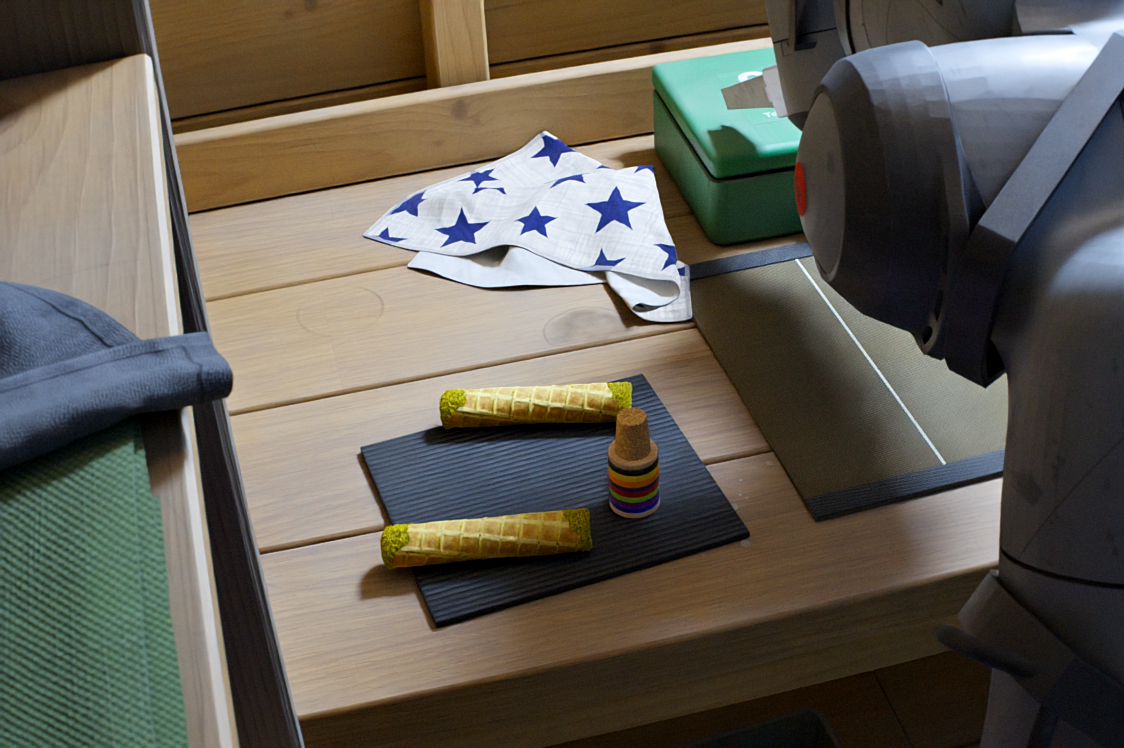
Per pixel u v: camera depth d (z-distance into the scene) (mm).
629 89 1461
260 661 767
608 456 1080
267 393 1220
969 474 1111
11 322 441
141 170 517
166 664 340
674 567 1061
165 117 607
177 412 419
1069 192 589
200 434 686
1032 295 578
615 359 1235
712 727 1839
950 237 582
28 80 573
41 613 348
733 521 1085
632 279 1304
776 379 1204
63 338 443
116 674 334
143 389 400
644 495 1081
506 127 1452
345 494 1129
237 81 1468
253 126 1395
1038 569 569
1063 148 585
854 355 1222
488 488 1121
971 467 1117
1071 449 548
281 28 1451
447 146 1448
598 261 1319
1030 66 608
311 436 1179
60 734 322
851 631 1050
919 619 1060
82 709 327
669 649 1016
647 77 1458
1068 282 558
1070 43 621
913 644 1150
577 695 1019
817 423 1163
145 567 363
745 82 1265
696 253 1341
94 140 535
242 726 788
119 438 396
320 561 1078
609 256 1317
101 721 324
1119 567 540
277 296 1318
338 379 1230
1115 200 589
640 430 1058
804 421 1165
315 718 976
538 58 1538
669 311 1276
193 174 1400
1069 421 549
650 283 1301
